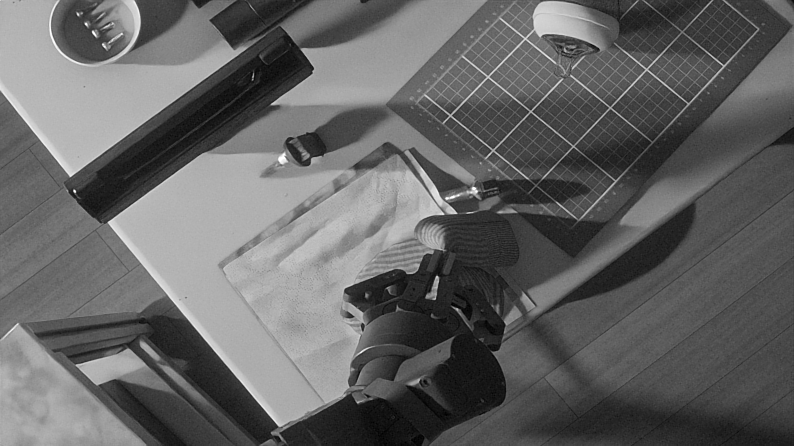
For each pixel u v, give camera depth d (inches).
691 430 73.77
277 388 49.71
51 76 50.44
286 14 50.57
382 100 50.36
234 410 73.88
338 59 50.46
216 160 50.23
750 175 74.65
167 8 50.59
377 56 50.46
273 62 45.65
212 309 49.89
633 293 74.25
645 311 74.19
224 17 49.20
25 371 50.25
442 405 36.16
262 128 50.30
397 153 50.24
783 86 50.38
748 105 50.33
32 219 74.55
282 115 50.33
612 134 50.19
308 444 35.15
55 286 74.31
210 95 44.73
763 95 50.36
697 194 50.17
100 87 50.41
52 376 50.23
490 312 43.05
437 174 50.19
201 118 50.33
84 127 50.31
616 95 50.28
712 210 74.53
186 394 68.49
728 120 50.30
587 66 50.34
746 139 50.26
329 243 49.86
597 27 47.62
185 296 49.92
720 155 50.22
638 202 50.11
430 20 50.54
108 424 50.12
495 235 48.13
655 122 50.21
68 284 74.32
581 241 49.94
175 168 45.35
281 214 50.10
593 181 50.08
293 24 50.54
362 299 43.25
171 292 49.96
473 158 50.14
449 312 42.83
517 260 48.74
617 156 50.13
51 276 74.35
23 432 50.10
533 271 49.96
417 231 47.21
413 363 37.77
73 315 74.21
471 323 43.65
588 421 73.82
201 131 45.70
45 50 50.50
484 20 50.46
